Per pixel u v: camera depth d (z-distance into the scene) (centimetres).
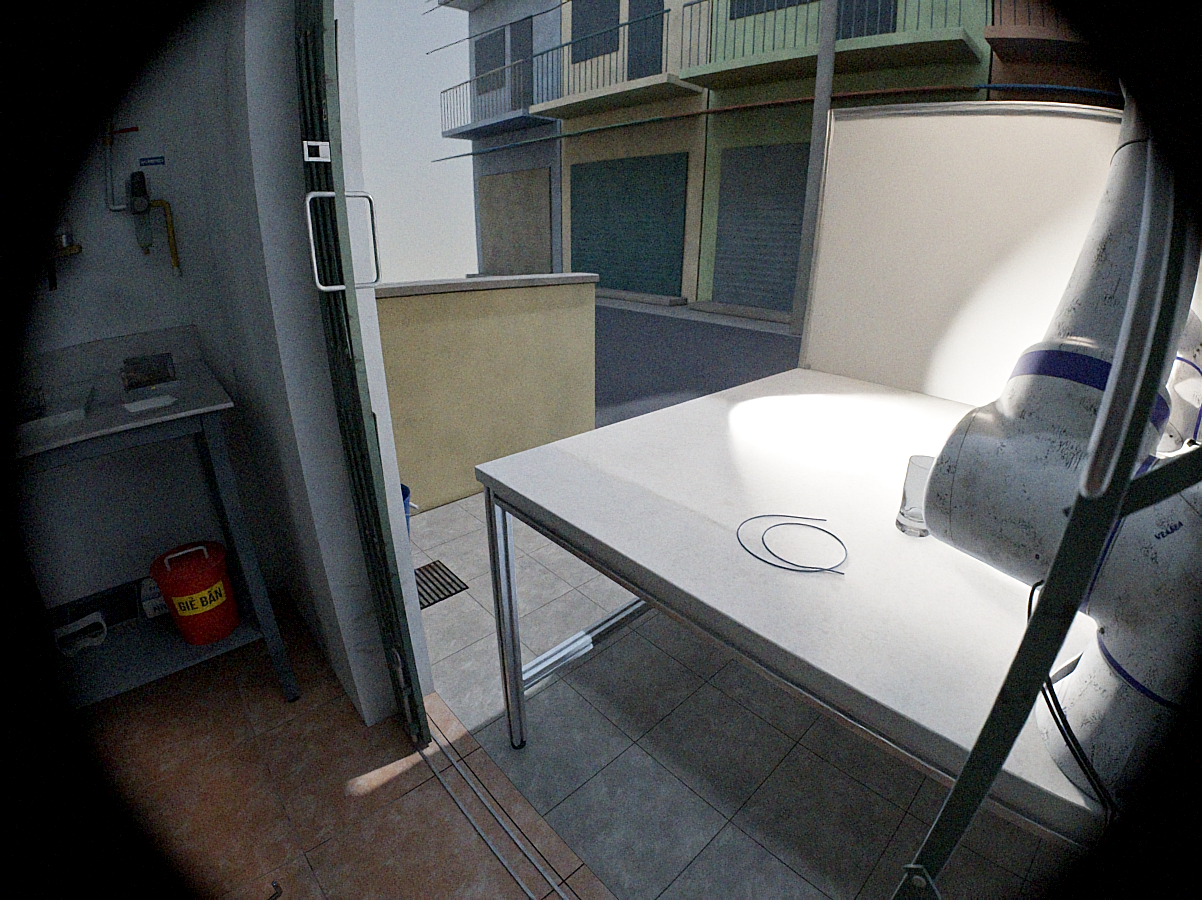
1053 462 44.1
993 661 56.5
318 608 138.9
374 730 133.1
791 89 738.6
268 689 142.4
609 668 157.4
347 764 122.9
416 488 235.7
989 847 103.4
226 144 99.4
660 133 923.0
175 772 113.3
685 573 72.3
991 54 554.0
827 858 105.0
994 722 28.5
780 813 115.3
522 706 126.5
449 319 224.5
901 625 62.7
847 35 659.2
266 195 87.6
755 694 148.9
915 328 157.8
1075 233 121.5
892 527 84.8
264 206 87.9
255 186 85.9
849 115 153.6
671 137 909.1
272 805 110.3
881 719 52.2
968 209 138.6
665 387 448.0
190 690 138.4
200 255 141.3
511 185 1256.3
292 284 95.2
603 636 142.0
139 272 131.1
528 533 227.0
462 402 240.1
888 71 639.8
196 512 158.9
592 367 290.0
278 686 143.8
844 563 75.2
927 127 139.9
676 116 757.7
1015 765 43.8
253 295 105.3
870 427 130.1
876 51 582.5
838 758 128.7
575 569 203.6
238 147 90.9
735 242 869.2
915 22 597.0
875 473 104.4
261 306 101.1
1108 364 43.0
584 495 93.0
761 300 863.4
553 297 259.0
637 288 1050.5
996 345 142.6
